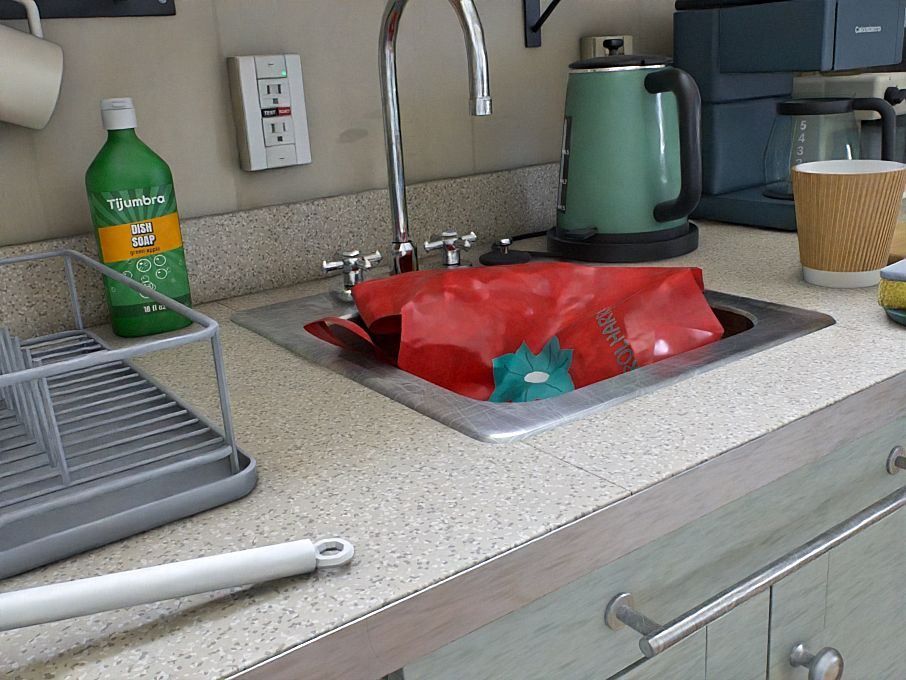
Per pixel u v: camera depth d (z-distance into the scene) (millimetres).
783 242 1071
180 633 394
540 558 459
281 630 391
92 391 700
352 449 571
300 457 564
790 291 862
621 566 543
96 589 383
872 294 835
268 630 392
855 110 1112
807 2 1028
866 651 779
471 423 589
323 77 1003
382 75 900
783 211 1114
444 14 1078
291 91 954
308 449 575
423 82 1080
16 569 445
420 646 423
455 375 831
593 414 601
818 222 850
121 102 799
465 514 480
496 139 1162
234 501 512
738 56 1116
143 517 479
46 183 859
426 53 1075
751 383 638
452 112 1113
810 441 589
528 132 1190
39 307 863
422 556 442
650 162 1001
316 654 389
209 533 478
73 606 378
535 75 1178
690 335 716
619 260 1013
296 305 919
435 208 1109
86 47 855
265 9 949
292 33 972
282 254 1001
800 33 1043
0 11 804
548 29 1175
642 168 1001
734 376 653
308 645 385
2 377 431
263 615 403
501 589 447
